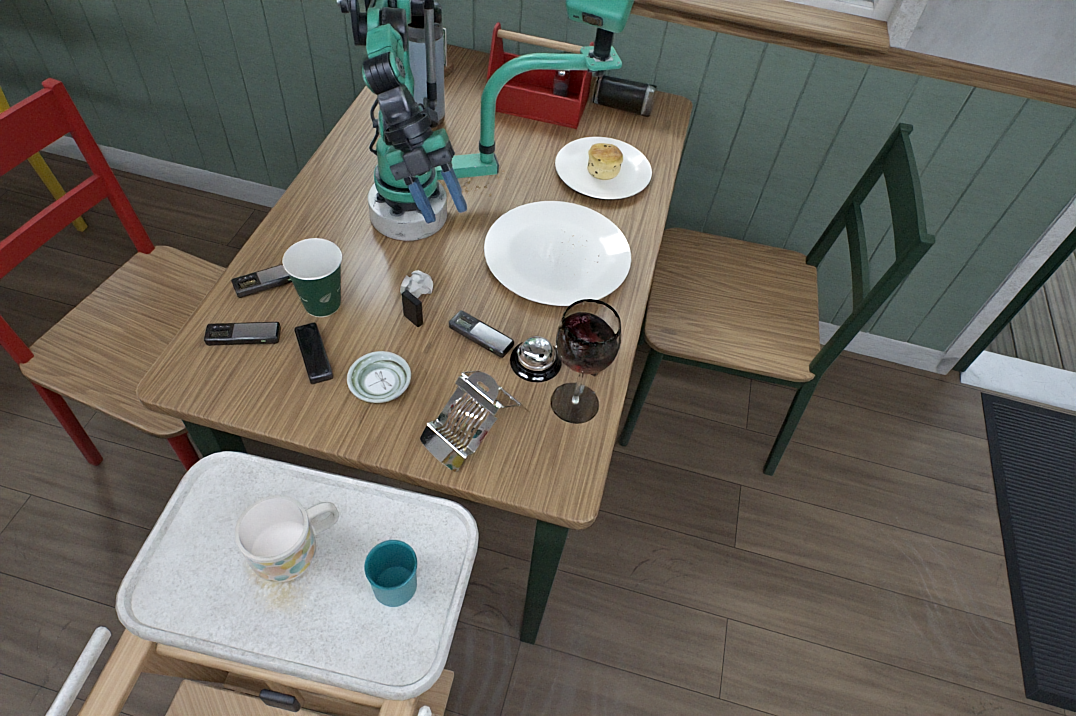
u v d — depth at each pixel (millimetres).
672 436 2023
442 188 1383
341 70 1968
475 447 1070
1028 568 1862
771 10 1562
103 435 1882
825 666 1673
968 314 2049
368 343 1201
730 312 1712
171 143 2345
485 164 1370
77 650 1565
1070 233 1810
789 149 1806
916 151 1727
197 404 1104
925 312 2082
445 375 1174
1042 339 2372
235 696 1043
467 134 1569
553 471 1084
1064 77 1525
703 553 1818
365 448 1081
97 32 2082
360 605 944
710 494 1922
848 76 1634
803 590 1781
